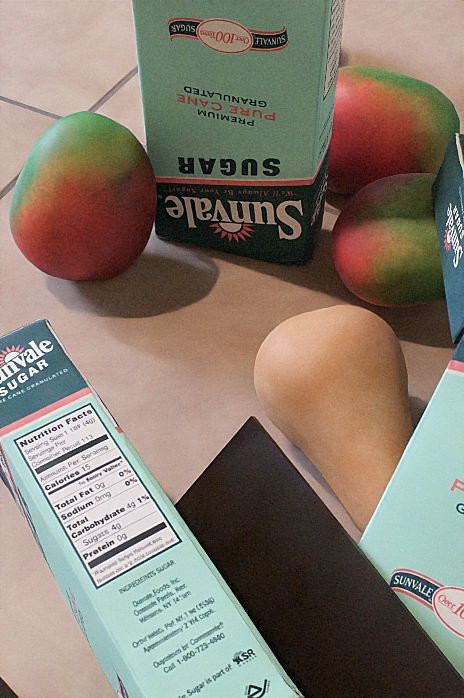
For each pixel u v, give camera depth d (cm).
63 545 27.0
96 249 42.9
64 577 28.3
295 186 42.7
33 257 43.8
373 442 34.8
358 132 46.5
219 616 25.4
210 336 44.2
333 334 35.5
